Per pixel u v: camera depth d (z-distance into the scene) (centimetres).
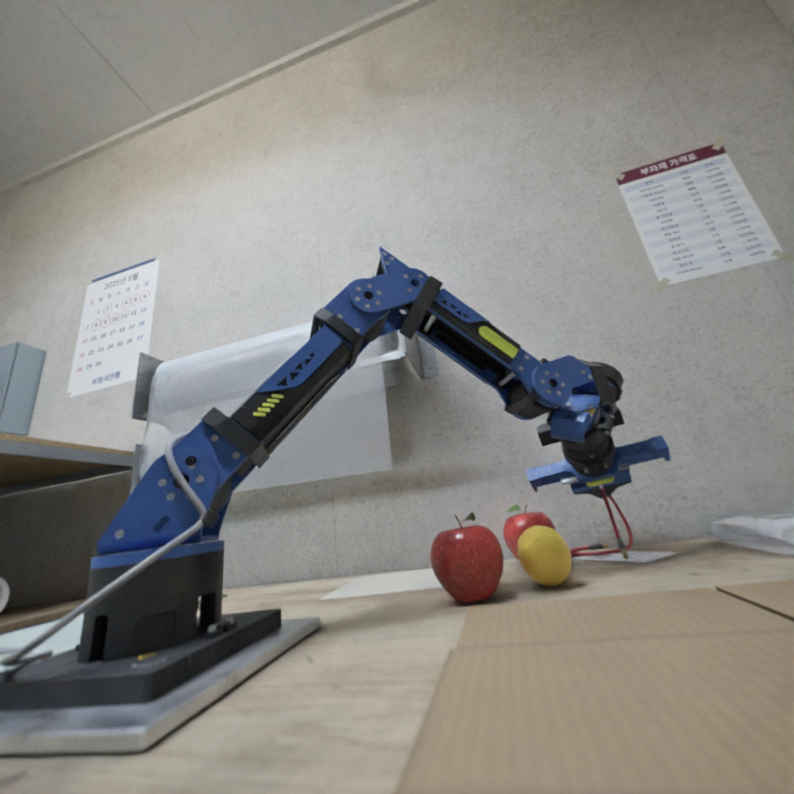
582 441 42.6
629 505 60.7
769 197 68.8
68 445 73.6
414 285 44.1
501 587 41.3
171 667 21.8
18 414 104.6
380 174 97.7
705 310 66.2
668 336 66.6
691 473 59.7
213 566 29.5
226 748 16.6
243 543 77.7
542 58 93.9
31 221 140.6
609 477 48.3
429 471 71.4
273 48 120.4
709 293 66.8
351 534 72.0
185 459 30.2
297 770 14.4
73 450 74.3
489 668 19.4
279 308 93.9
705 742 11.8
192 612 27.0
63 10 105.9
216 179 116.6
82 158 142.5
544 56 94.0
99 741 17.6
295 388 34.9
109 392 102.0
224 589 73.6
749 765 10.6
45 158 143.5
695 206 72.0
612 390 46.2
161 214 119.2
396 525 70.1
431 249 86.3
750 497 56.7
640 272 71.3
